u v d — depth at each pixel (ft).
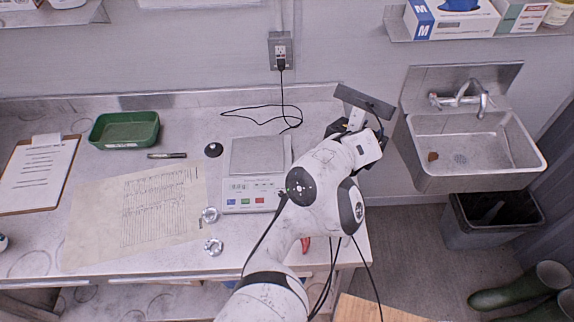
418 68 3.954
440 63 3.973
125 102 4.154
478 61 3.971
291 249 3.089
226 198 3.311
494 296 5.278
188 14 3.368
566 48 3.871
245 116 4.153
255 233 3.195
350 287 5.715
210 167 3.687
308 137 3.916
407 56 3.876
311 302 4.967
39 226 3.299
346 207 1.960
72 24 2.711
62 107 4.177
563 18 3.179
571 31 3.252
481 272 5.809
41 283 3.112
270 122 4.079
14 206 3.431
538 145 5.299
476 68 3.987
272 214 3.314
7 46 3.566
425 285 5.702
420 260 5.967
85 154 3.847
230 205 3.285
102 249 3.135
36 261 3.080
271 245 1.965
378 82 4.167
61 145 3.923
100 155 3.832
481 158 4.224
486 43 3.777
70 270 3.021
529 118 4.807
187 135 3.985
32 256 3.111
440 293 5.616
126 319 4.888
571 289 4.426
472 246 5.850
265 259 1.722
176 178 3.608
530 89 4.360
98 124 3.974
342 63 3.918
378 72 4.044
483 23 3.101
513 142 4.147
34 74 3.866
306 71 3.990
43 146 3.921
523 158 3.981
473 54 3.889
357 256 3.032
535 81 4.254
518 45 3.814
